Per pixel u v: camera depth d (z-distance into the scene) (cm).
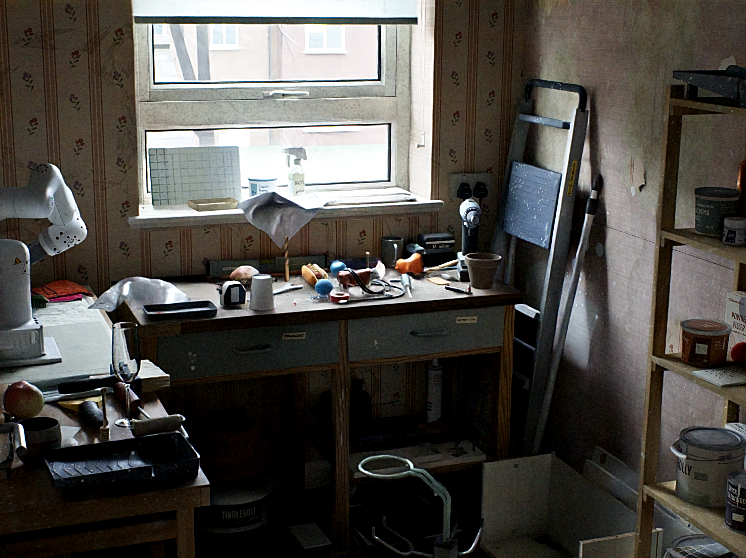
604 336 373.1
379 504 402.6
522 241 419.9
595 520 351.0
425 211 408.2
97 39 357.4
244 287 364.7
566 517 367.3
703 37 315.5
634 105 348.1
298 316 341.6
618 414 368.7
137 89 385.0
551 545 369.0
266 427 405.8
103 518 215.0
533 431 385.7
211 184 399.1
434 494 411.2
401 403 422.6
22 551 215.2
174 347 333.2
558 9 385.0
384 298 355.1
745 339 294.8
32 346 290.8
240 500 358.7
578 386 390.5
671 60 329.5
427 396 409.4
